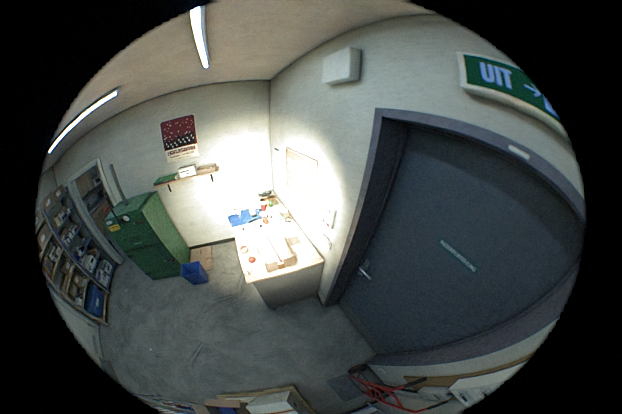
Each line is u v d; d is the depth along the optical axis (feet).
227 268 6.983
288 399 1.620
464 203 1.418
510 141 0.468
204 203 6.605
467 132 0.793
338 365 3.524
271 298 4.663
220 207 7.108
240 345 3.976
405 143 1.904
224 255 7.647
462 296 1.489
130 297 4.164
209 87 3.526
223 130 5.012
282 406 1.276
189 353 3.087
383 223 2.821
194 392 1.446
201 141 4.893
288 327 4.869
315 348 4.160
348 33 0.928
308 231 4.898
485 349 0.548
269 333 4.583
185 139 4.515
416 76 0.857
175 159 4.798
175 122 3.858
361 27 0.685
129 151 3.417
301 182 4.264
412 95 1.054
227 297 5.689
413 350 2.298
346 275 4.065
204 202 6.576
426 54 0.542
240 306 5.425
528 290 0.521
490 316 0.956
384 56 0.932
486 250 1.203
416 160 1.860
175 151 4.601
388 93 1.275
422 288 2.206
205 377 2.347
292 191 5.070
